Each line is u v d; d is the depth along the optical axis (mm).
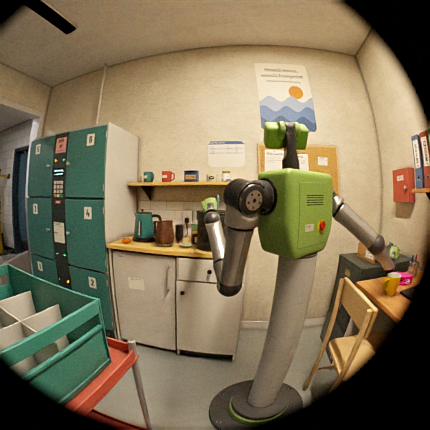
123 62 2138
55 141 1672
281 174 659
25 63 1725
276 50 1720
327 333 796
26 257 1555
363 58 1331
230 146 1830
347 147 1557
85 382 309
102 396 289
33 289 487
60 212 1630
